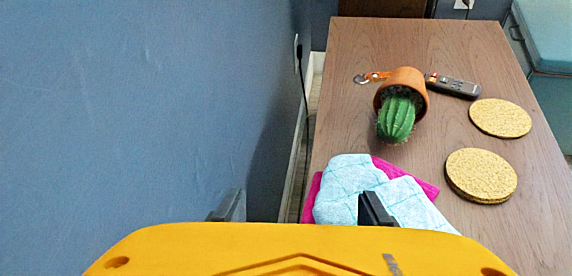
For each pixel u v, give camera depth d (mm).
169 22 347
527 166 577
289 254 84
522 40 1251
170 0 345
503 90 706
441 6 1514
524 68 1219
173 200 385
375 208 147
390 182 495
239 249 86
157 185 348
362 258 82
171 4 348
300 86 1448
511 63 764
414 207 478
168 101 357
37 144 206
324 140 639
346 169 526
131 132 297
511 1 1458
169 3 344
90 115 247
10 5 183
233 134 584
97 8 246
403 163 594
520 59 1261
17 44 188
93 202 257
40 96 205
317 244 89
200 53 426
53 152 218
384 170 561
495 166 565
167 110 356
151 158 333
